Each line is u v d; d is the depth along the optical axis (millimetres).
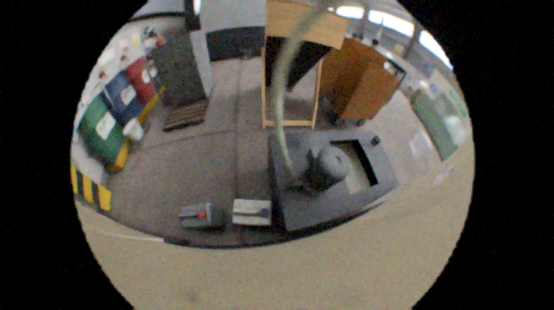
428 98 1440
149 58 905
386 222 155
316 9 51
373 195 457
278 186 466
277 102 208
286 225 395
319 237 275
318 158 334
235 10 1104
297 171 501
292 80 1265
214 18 1150
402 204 192
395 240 76
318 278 83
